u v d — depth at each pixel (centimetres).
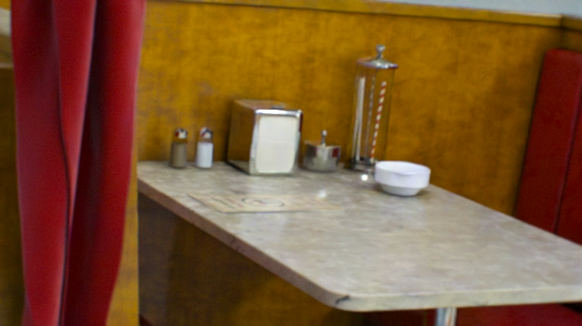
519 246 286.5
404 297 244.0
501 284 256.0
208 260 343.7
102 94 197.2
